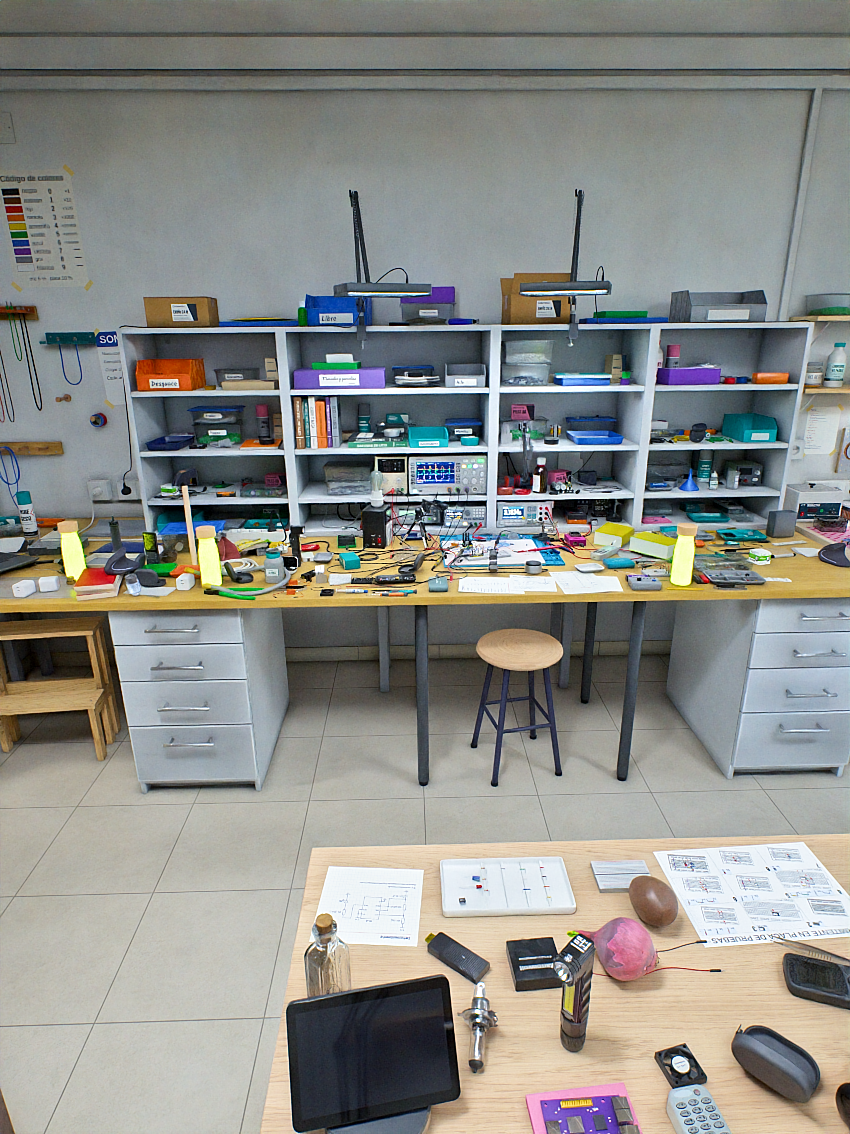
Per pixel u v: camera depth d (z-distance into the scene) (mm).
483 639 2479
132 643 2204
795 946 918
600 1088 740
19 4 2224
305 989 864
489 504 2765
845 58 2578
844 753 2423
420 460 2714
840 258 2837
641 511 2792
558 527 2806
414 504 2833
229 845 2172
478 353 2901
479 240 2777
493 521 2789
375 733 2771
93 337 2859
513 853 1086
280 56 2525
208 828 2247
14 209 2693
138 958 1781
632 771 2518
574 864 1062
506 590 2188
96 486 3032
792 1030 808
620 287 2851
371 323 2804
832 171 2727
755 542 2660
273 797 2394
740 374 2960
